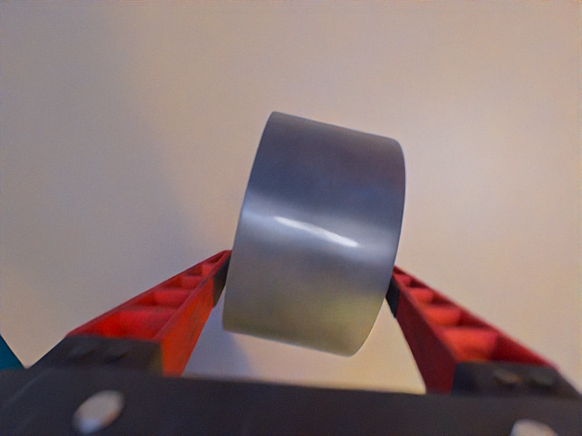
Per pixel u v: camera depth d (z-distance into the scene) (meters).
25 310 0.458
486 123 0.344
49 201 0.440
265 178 0.131
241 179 0.393
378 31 0.356
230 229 0.399
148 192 0.415
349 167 0.138
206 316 0.119
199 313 0.110
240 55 0.383
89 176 0.427
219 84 0.390
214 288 0.126
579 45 0.325
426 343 0.097
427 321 0.098
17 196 0.448
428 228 0.360
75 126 0.426
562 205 0.336
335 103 0.368
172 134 0.404
